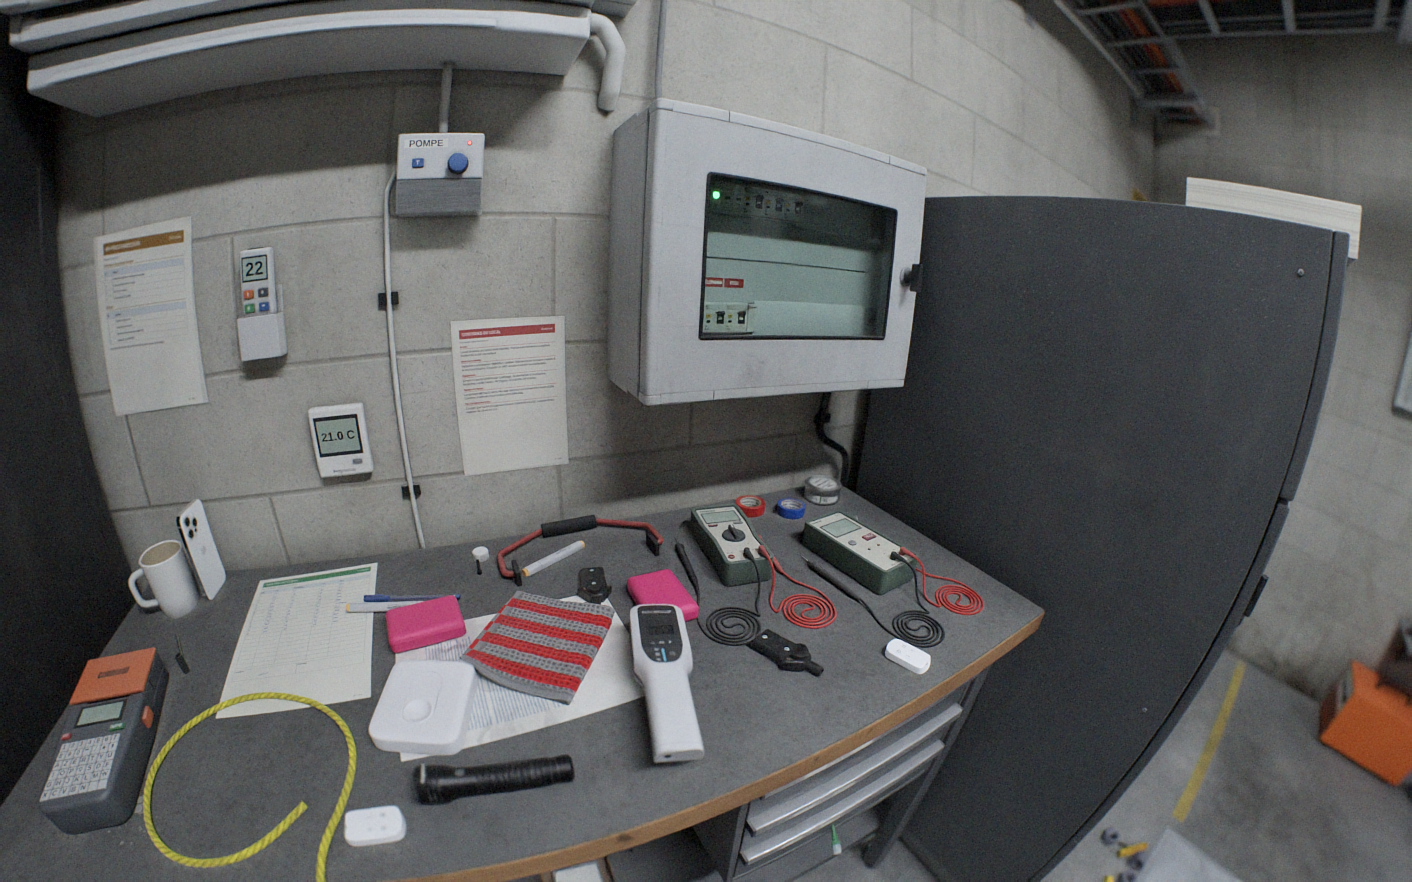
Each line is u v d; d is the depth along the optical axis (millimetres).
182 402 488
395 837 290
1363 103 638
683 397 672
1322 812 587
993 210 708
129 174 344
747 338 687
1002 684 762
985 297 754
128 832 168
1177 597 487
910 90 904
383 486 690
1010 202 677
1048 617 684
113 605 397
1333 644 970
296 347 568
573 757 419
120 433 435
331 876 238
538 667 516
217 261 469
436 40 445
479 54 508
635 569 745
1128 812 925
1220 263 404
